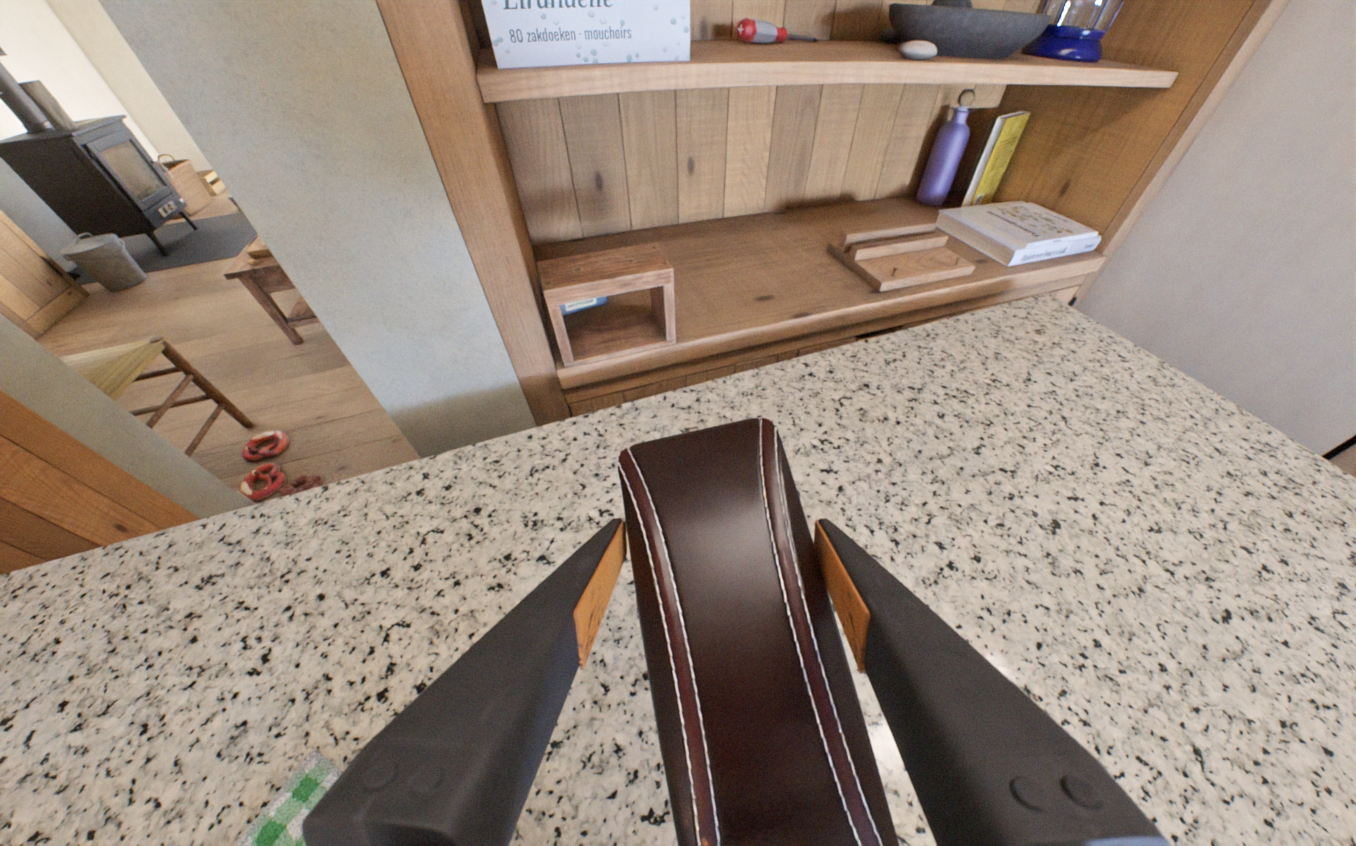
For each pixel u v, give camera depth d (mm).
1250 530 403
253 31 273
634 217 869
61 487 819
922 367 578
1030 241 787
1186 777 268
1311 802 255
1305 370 660
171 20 255
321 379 1829
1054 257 841
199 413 1672
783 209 978
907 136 954
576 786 269
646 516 144
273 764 268
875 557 386
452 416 567
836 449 475
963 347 612
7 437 746
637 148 780
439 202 393
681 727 120
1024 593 361
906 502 427
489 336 508
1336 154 573
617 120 736
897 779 273
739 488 147
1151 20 687
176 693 294
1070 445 482
